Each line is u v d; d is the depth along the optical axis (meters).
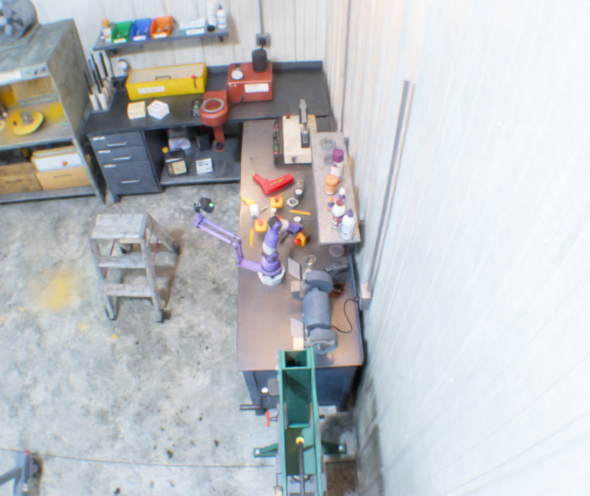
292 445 1.718
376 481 2.316
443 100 1.153
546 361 0.701
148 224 3.317
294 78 3.940
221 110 3.451
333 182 2.603
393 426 1.943
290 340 2.624
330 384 2.852
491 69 0.851
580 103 0.566
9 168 4.181
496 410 0.898
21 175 4.072
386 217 1.997
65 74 3.376
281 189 3.233
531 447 0.709
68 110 3.482
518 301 0.774
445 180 1.206
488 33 0.829
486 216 0.951
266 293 2.791
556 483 0.627
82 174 4.155
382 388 2.198
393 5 1.548
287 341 2.621
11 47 3.208
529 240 0.759
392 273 1.925
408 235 1.620
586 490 0.537
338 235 2.518
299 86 3.874
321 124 3.598
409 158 1.546
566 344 0.640
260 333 2.650
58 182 4.199
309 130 3.203
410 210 1.591
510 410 0.831
